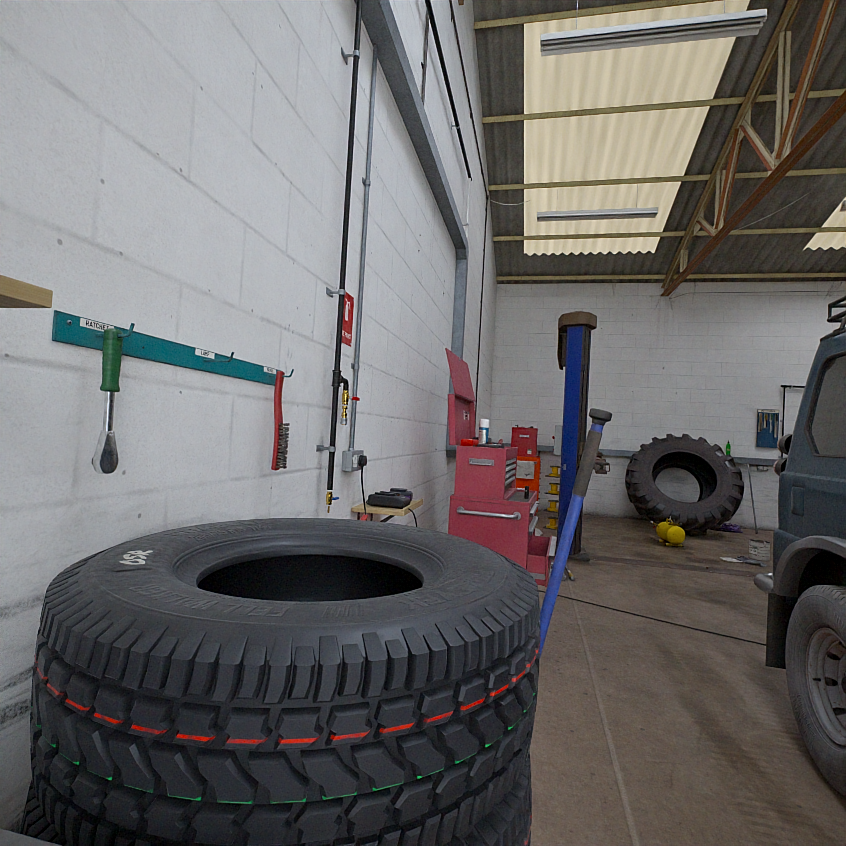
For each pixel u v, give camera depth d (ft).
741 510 26.893
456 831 1.915
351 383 7.060
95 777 1.745
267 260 4.733
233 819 1.629
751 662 9.994
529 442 25.947
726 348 27.346
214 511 4.126
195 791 1.623
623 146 20.320
